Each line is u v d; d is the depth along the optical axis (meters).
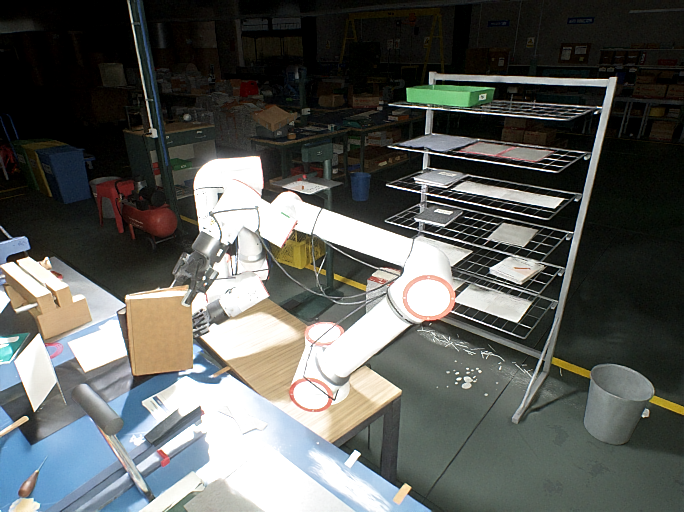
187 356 1.090
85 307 1.636
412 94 2.146
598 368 2.209
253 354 1.586
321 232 1.157
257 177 1.572
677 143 8.368
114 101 10.725
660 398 2.415
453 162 7.214
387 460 1.524
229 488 0.881
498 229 2.245
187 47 19.145
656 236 4.418
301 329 1.722
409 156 6.758
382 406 1.368
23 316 1.700
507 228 2.255
